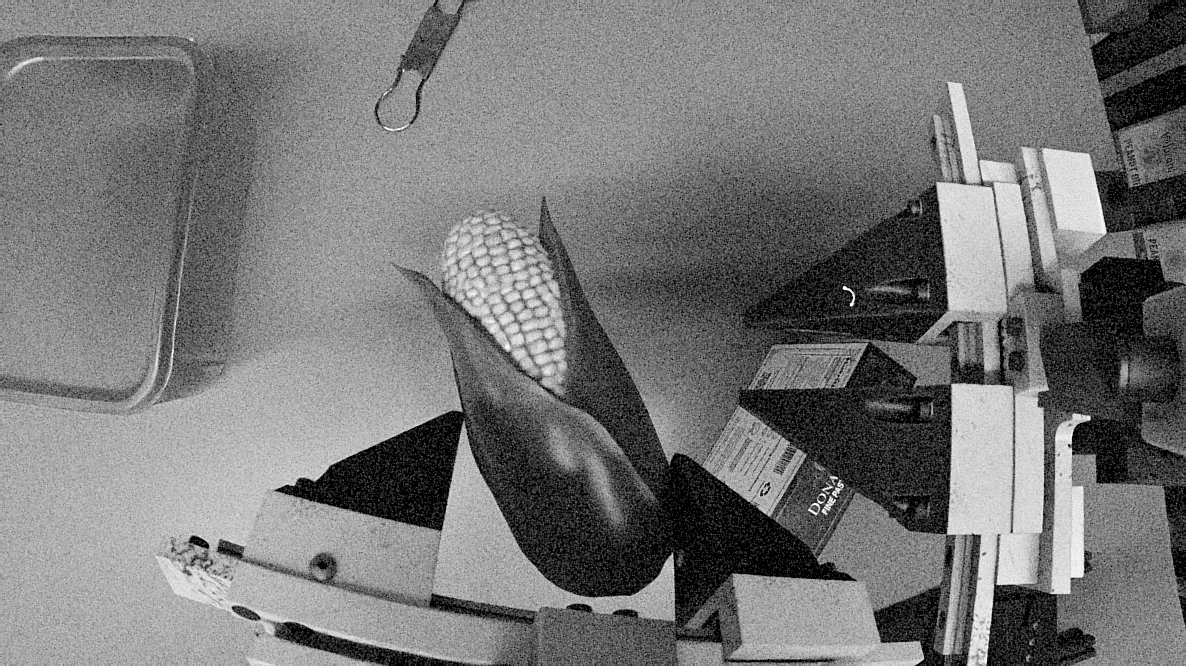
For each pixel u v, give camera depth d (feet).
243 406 1.276
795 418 0.597
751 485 1.096
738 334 1.408
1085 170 0.525
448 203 1.346
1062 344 0.451
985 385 0.509
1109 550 1.535
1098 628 1.523
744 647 0.438
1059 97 1.569
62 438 1.209
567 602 1.342
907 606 1.439
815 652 0.455
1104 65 3.830
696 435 1.389
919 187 1.481
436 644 0.372
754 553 0.530
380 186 1.330
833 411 0.578
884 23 1.494
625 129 1.396
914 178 1.480
